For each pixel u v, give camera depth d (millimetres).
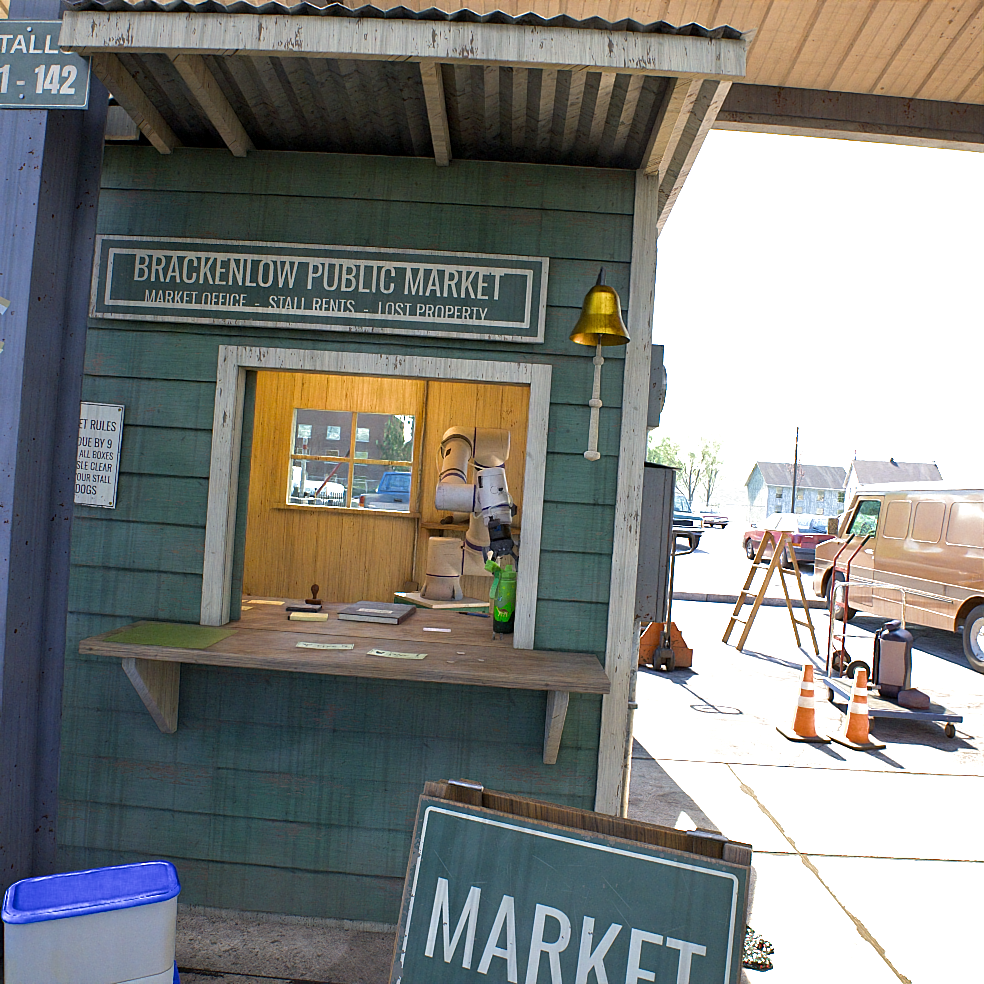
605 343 2135
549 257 2244
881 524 8869
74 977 1645
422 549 4156
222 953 2072
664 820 3204
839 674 6203
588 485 2233
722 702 5271
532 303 2204
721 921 1007
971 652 6946
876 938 2347
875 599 8820
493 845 1139
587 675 1933
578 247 2238
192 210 2263
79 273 2065
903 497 8464
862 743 4397
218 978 1960
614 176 2244
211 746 2246
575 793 2222
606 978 1032
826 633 8714
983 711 5390
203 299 2221
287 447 4174
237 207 2262
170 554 2252
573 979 1046
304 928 2230
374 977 2022
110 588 2257
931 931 2397
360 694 2243
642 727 4559
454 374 2230
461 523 4154
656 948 1023
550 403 2243
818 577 10504
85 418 2248
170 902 1757
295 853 2238
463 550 3420
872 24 4339
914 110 4883
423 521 4157
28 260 1806
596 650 2224
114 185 2262
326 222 2254
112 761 2256
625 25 1715
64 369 2063
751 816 3295
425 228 2249
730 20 4419
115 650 1905
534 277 2204
